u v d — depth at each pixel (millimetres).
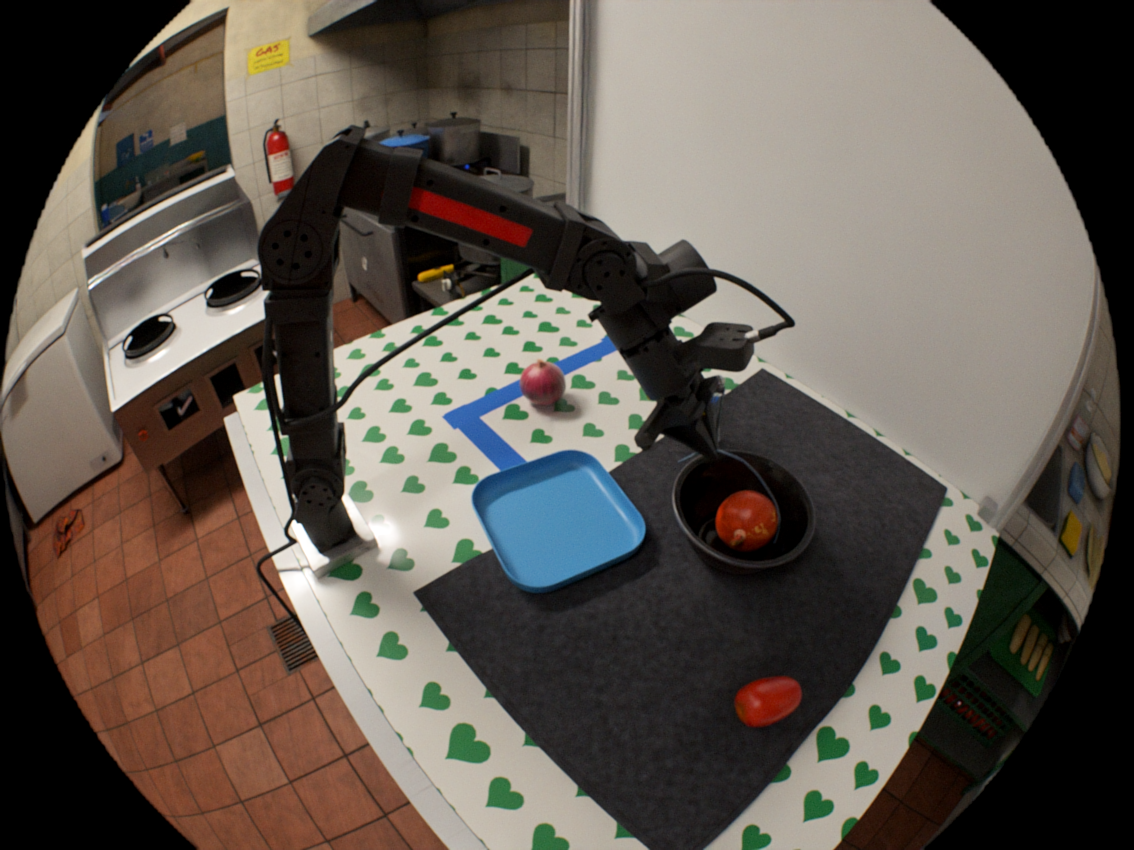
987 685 726
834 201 648
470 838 339
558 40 1630
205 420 1560
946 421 637
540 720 432
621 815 356
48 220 1156
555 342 923
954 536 581
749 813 348
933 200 515
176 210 1641
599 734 421
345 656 475
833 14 461
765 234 777
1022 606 629
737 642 492
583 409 783
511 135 2137
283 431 431
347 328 2675
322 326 388
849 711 418
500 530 603
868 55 466
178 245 1735
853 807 328
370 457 698
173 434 1460
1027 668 703
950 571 537
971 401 587
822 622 502
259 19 1547
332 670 461
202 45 3131
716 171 790
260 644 1297
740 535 533
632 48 772
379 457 698
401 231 1927
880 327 679
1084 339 348
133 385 1361
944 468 665
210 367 1500
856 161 585
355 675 460
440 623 509
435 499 645
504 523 611
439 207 354
